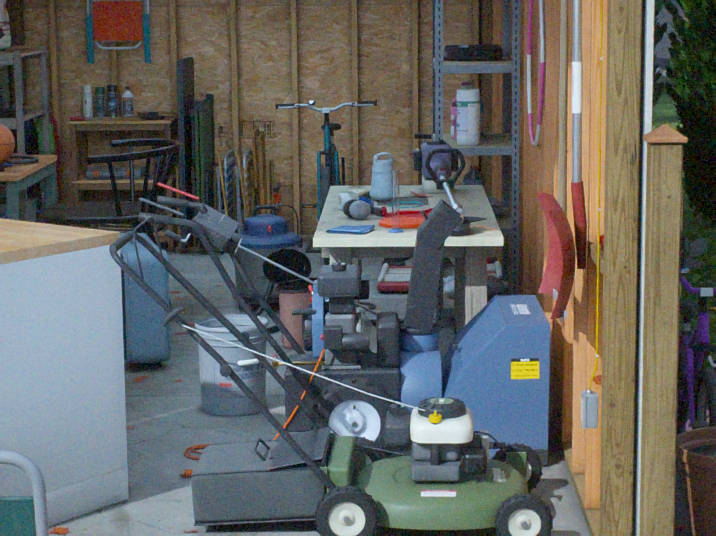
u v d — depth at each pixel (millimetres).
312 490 5420
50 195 10067
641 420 5020
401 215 7427
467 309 7017
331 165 10369
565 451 6270
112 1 11353
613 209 4937
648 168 4809
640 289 4989
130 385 7515
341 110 11589
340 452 5564
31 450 5485
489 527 5333
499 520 5271
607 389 5027
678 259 4806
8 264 5334
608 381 5023
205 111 11123
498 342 6136
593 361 5504
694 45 12022
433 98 9297
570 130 6191
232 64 11465
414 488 5428
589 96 5765
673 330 4840
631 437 5050
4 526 3230
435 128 8528
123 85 11594
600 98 5058
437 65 8474
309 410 5790
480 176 8682
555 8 6964
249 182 11213
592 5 5314
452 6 11454
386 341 6322
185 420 6911
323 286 6292
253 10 11489
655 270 4812
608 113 4908
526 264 8334
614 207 4936
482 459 5434
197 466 5528
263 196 11149
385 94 11564
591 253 5363
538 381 6156
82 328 5615
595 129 5378
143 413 7030
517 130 8520
